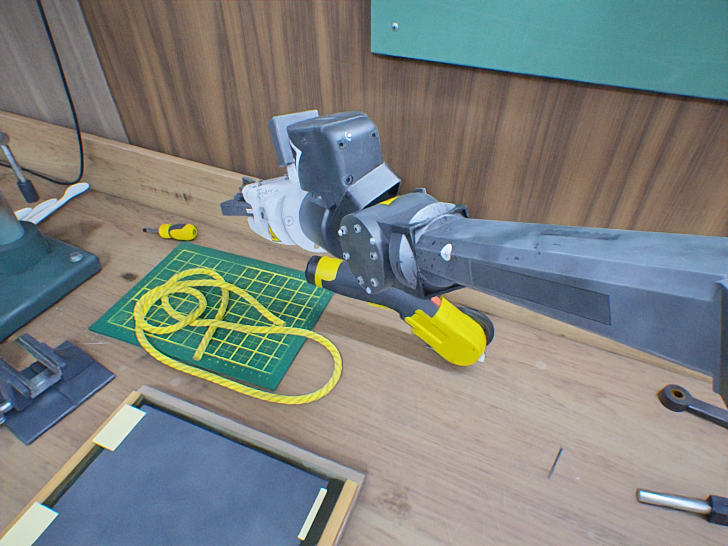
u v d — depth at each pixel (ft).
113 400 1.972
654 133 1.606
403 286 0.961
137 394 1.887
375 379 2.038
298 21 1.923
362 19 1.805
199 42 2.198
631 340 0.542
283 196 1.350
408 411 1.920
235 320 2.285
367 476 1.722
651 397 1.964
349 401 1.957
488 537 1.568
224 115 2.397
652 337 0.518
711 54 1.380
